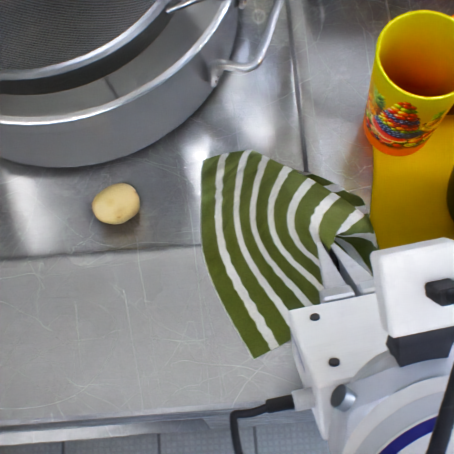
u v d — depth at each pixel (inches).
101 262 26.39
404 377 12.97
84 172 28.12
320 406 15.07
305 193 23.59
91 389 24.97
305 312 17.34
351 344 15.91
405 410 12.22
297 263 23.35
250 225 24.68
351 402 12.85
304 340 16.32
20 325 25.73
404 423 12.01
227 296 25.75
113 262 26.37
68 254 26.61
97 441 60.13
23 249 27.19
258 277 25.09
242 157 26.93
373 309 17.01
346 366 15.25
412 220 26.48
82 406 24.79
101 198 26.49
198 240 27.14
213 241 26.23
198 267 26.24
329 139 27.70
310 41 29.07
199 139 28.44
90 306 25.88
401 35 24.43
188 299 25.88
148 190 27.82
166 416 25.11
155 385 24.96
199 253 26.40
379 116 25.12
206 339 25.41
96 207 26.53
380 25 29.22
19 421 24.72
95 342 25.47
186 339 25.43
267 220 23.83
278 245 23.46
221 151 28.26
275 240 23.50
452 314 12.41
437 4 29.46
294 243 22.65
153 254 26.43
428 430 11.58
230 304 25.69
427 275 12.31
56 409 24.78
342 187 26.82
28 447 60.12
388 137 25.95
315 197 23.32
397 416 12.22
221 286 25.86
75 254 26.56
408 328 12.38
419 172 27.06
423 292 12.33
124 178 28.00
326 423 15.24
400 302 12.32
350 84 28.42
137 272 26.23
